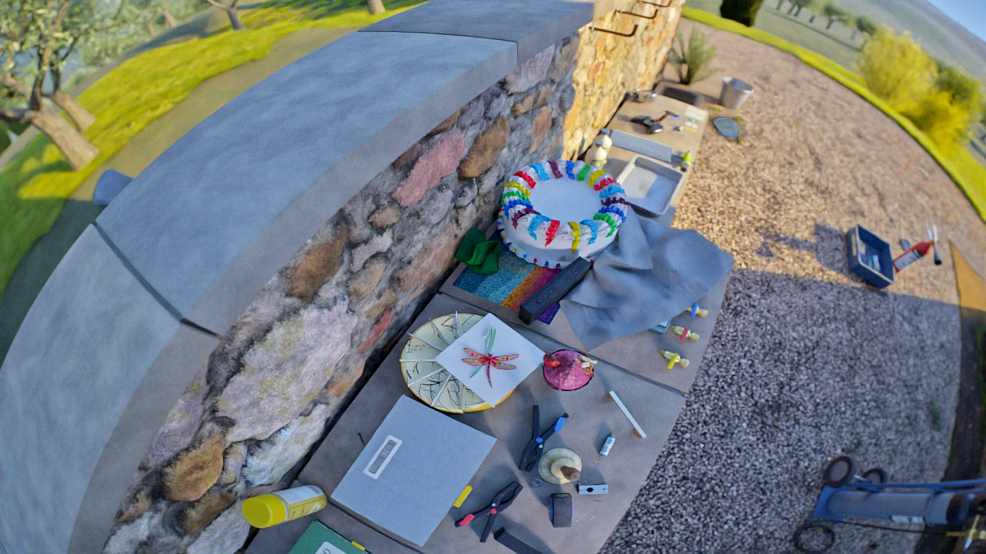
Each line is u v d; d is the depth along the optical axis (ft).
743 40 11.633
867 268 5.110
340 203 1.283
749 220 6.111
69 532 0.494
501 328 2.354
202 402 1.174
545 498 1.984
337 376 2.129
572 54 2.549
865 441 3.893
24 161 13.011
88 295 0.950
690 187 6.534
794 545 3.279
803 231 5.991
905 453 3.592
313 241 1.393
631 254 2.670
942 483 1.607
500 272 2.761
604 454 2.059
